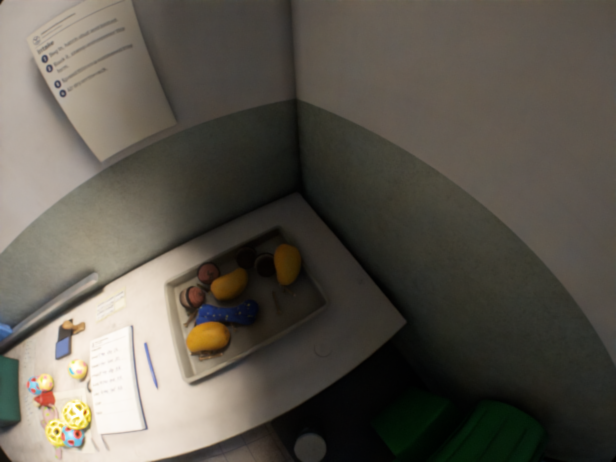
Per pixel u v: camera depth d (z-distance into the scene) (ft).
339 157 1.322
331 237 1.838
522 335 0.492
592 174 0.177
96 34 0.332
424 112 0.611
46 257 0.763
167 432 0.689
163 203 1.381
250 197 1.973
